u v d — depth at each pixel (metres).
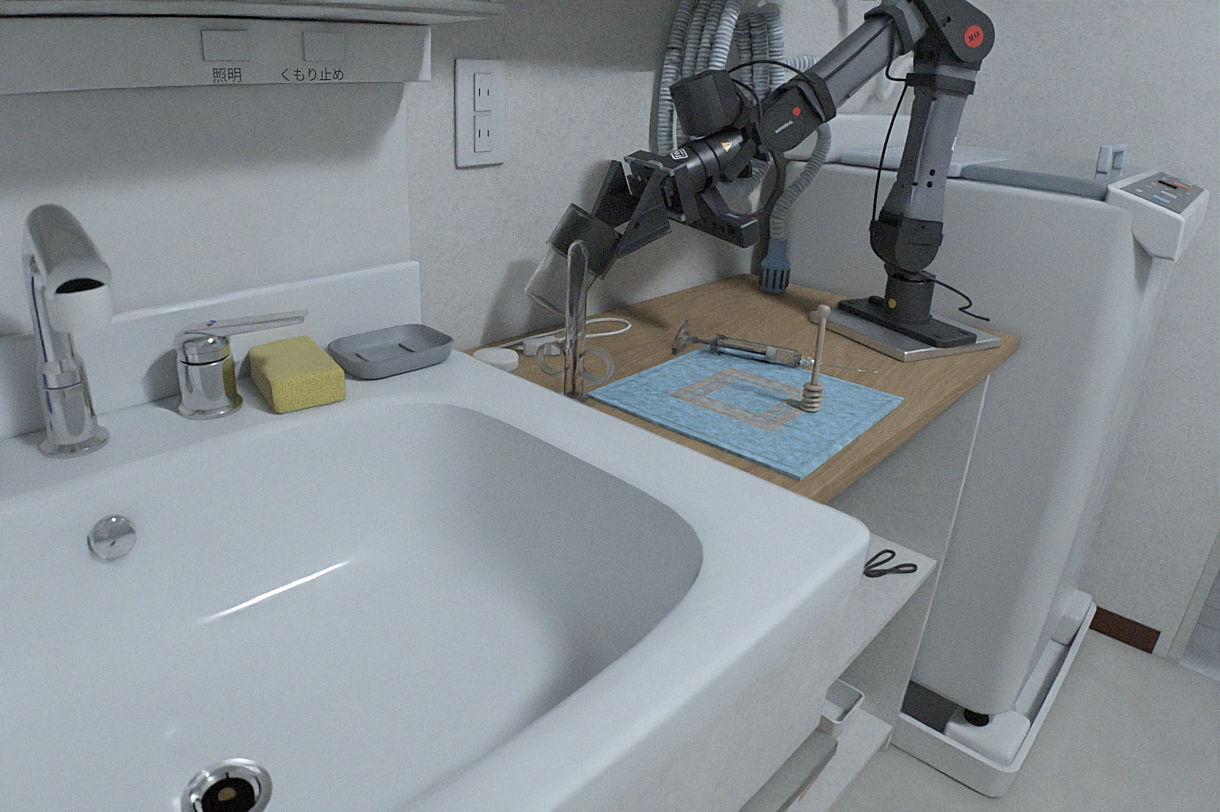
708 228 0.932
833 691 1.287
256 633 0.585
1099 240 0.902
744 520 0.490
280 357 0.677
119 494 0.533
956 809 1.132
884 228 0.944
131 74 0.550
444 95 0.811
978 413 1.035
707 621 0.395
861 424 0.715
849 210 1.154
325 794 0.452
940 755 1.200
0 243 0.556
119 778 0.450
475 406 0.664
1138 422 1.404
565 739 0.320
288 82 0.639
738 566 0.442
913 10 0.825
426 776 0.468
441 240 0.860
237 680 0.541
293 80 0.640
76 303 0.413
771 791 0.497
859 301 1.058
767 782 0.505
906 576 1.087
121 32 0.536
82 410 0.556
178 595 0.571
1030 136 1.453
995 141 1.507
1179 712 1.276
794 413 0.739
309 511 0.642
